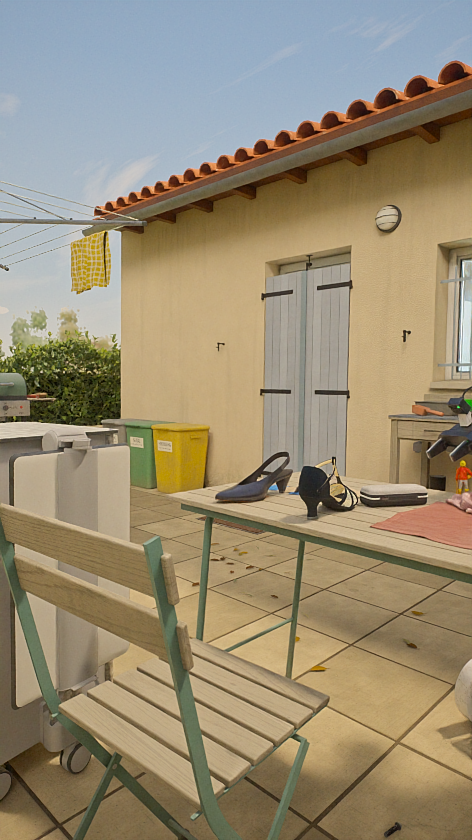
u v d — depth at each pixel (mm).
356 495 1299
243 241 4875
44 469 1237
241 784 1363
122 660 1970
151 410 5893
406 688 1810
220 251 5082
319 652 2048
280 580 2805
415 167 3736
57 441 1285
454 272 3768
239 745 813
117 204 5498
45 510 1243
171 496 1388
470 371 3599
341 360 4200
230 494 1302
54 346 6006
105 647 1410
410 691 1792
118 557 648
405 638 2174
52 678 1279
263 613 2392
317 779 1385
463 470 1384
